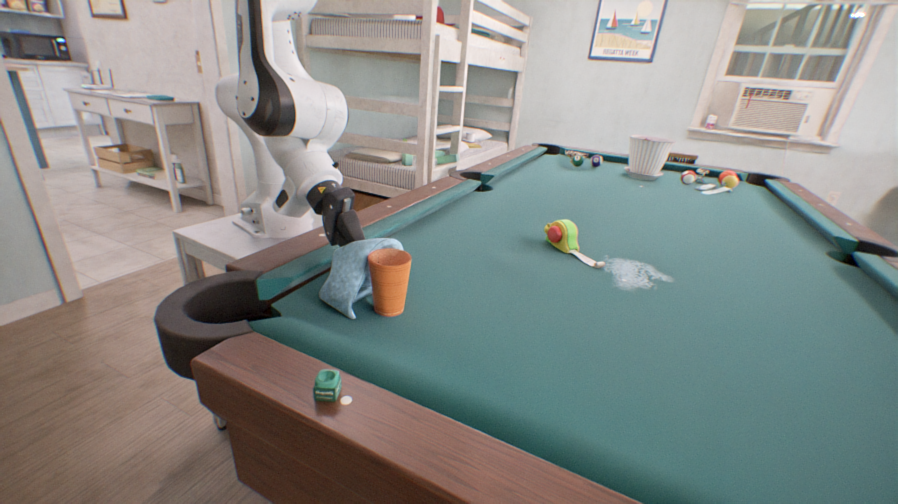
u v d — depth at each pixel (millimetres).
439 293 725
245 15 608
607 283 812
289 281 660
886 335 706
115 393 1417
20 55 4737
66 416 1315
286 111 599
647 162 1741
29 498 1070
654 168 1753
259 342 500
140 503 1080
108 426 1292
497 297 727
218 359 466
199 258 1013
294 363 470
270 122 597
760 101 3229
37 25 5113
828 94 3148
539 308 703
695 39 3352
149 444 1244
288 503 528
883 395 557
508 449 382
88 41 3352
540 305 713
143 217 2929
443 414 420
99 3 3109
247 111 591
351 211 660
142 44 3065
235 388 436
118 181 3676
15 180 1646
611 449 392
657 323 686
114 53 3252
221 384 447
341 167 2987
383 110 2612
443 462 364
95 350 1610
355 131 3486
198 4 2186
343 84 3215
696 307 748
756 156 3432
